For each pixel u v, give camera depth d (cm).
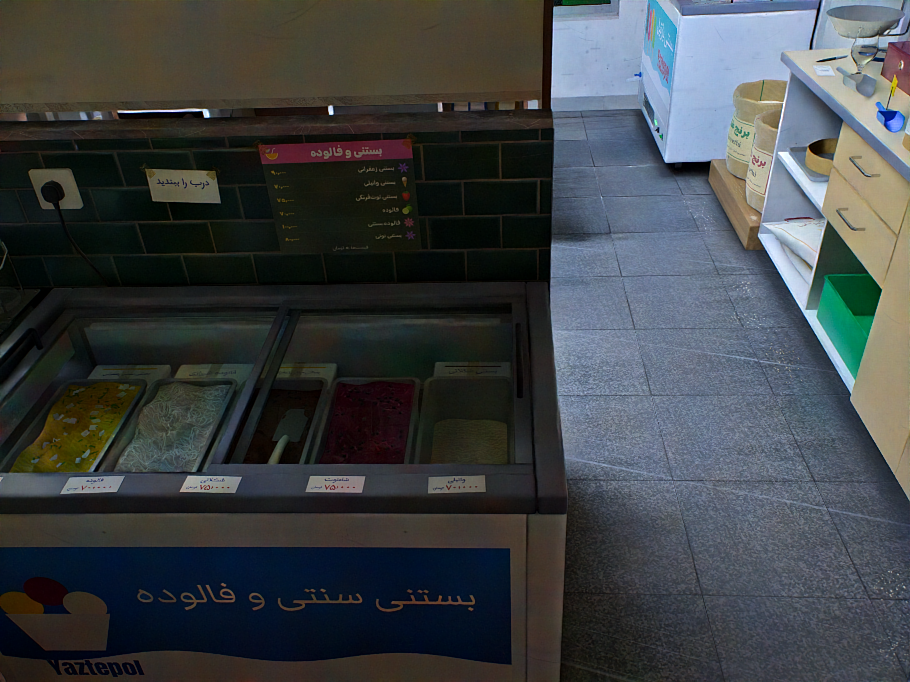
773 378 272.7
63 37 151.0
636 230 369.2
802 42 379.3
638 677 183.3
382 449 143.6
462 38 147.2
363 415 153.0
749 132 365.5
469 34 146.8
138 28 149.3
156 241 167.5
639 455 243.9
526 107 312.2
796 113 311.8
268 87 154.2
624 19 481.7
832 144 313.8
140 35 150.0
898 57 258.5
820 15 366.3
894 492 227.1
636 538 217.0
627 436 251.3
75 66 154.0
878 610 195.6
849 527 217.2
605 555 212.6
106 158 157.7
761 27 376.4
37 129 155.5
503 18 144.9
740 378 273.4
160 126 154.2
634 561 210.6
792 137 317.2
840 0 352.5
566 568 209.6
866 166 236.8
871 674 181.9
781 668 183.8
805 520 219.9
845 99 252.3
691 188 404.9
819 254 277.7
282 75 152.7
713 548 213.1
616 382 274.6
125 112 322.8
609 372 279.5
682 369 279.1
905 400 215.1
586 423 257.4
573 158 445.9
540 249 164.2
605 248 355.9
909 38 296.9
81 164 158.7
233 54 151.0
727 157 383.8
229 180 158.9
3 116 173.9
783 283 323.9
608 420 258.1
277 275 170.7
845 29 275.1
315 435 150.7
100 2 147.1
